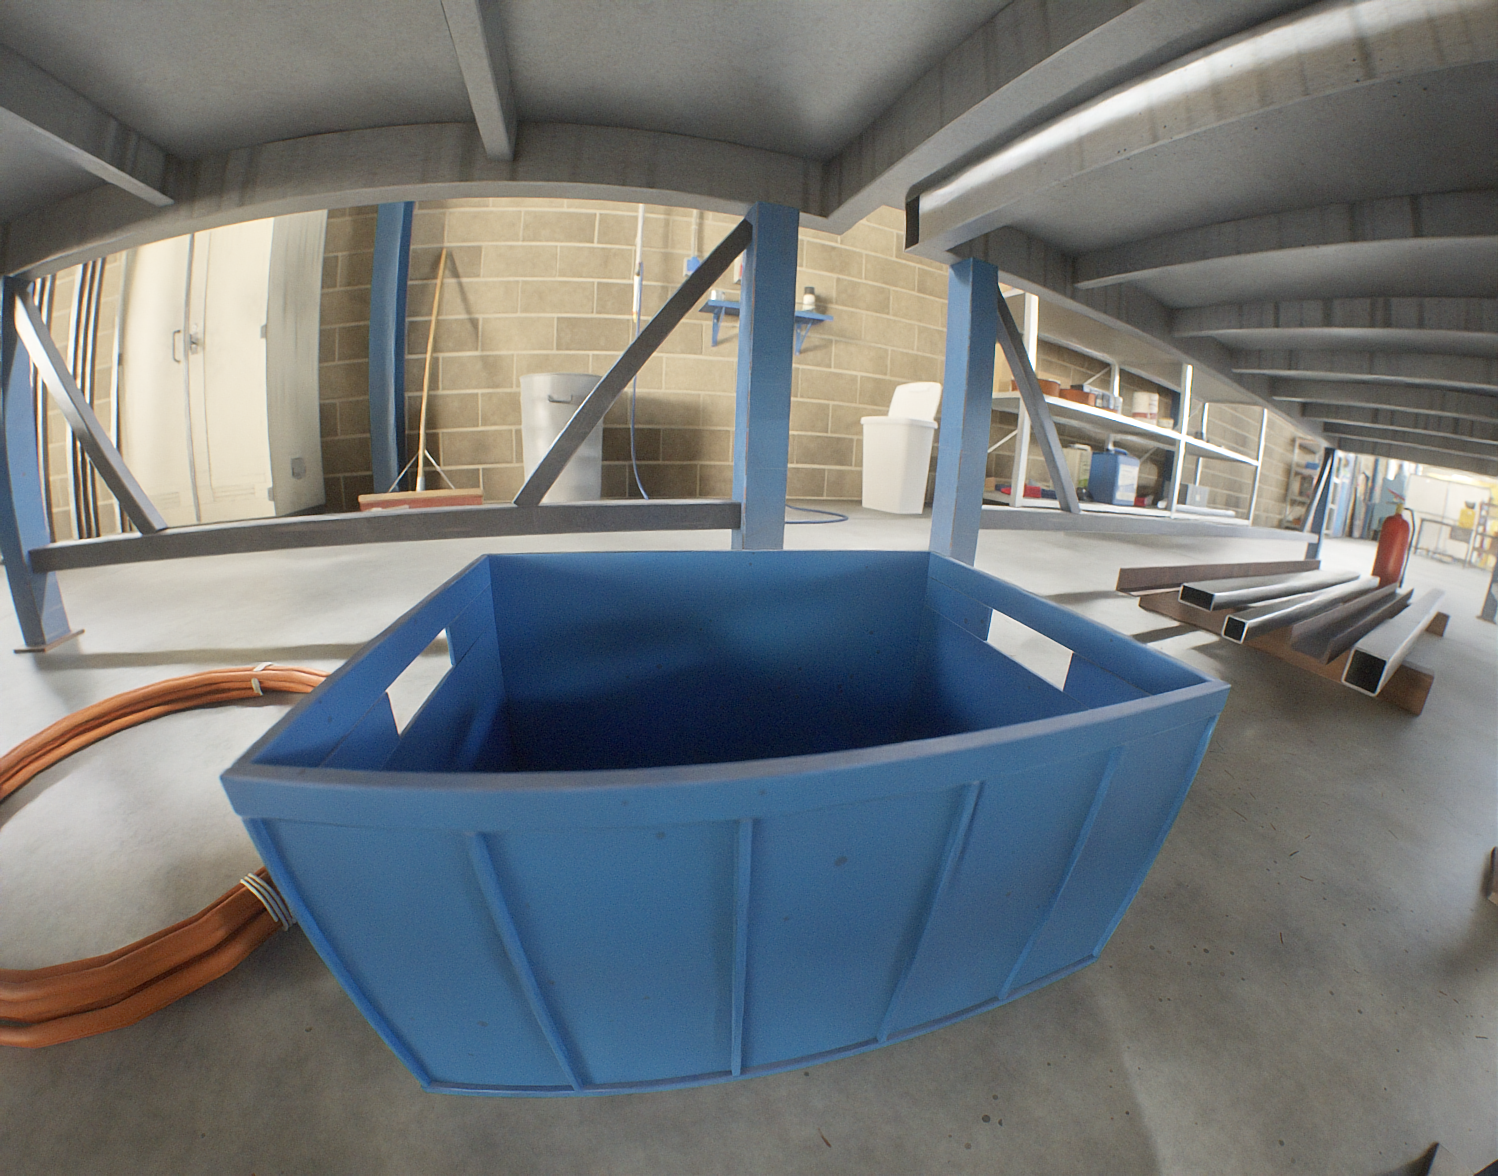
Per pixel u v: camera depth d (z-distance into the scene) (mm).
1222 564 1085
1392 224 343
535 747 425
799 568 432
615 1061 172
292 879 114
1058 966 236
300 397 1795
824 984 179
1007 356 1028
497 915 129
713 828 140
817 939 167
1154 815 206
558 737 427
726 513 892
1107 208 724
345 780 109
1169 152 390
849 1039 203
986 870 178
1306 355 1051
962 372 965
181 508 1470
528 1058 161
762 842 145
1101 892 216
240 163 429
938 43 413
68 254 323
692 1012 168
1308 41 178
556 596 392
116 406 1285
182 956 156
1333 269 592
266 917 211
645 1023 165
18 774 203
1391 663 422
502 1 327
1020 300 2454
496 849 126
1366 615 812
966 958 200
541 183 632
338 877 117
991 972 213
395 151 530
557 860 132
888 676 486
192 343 1292
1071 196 566
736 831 140
